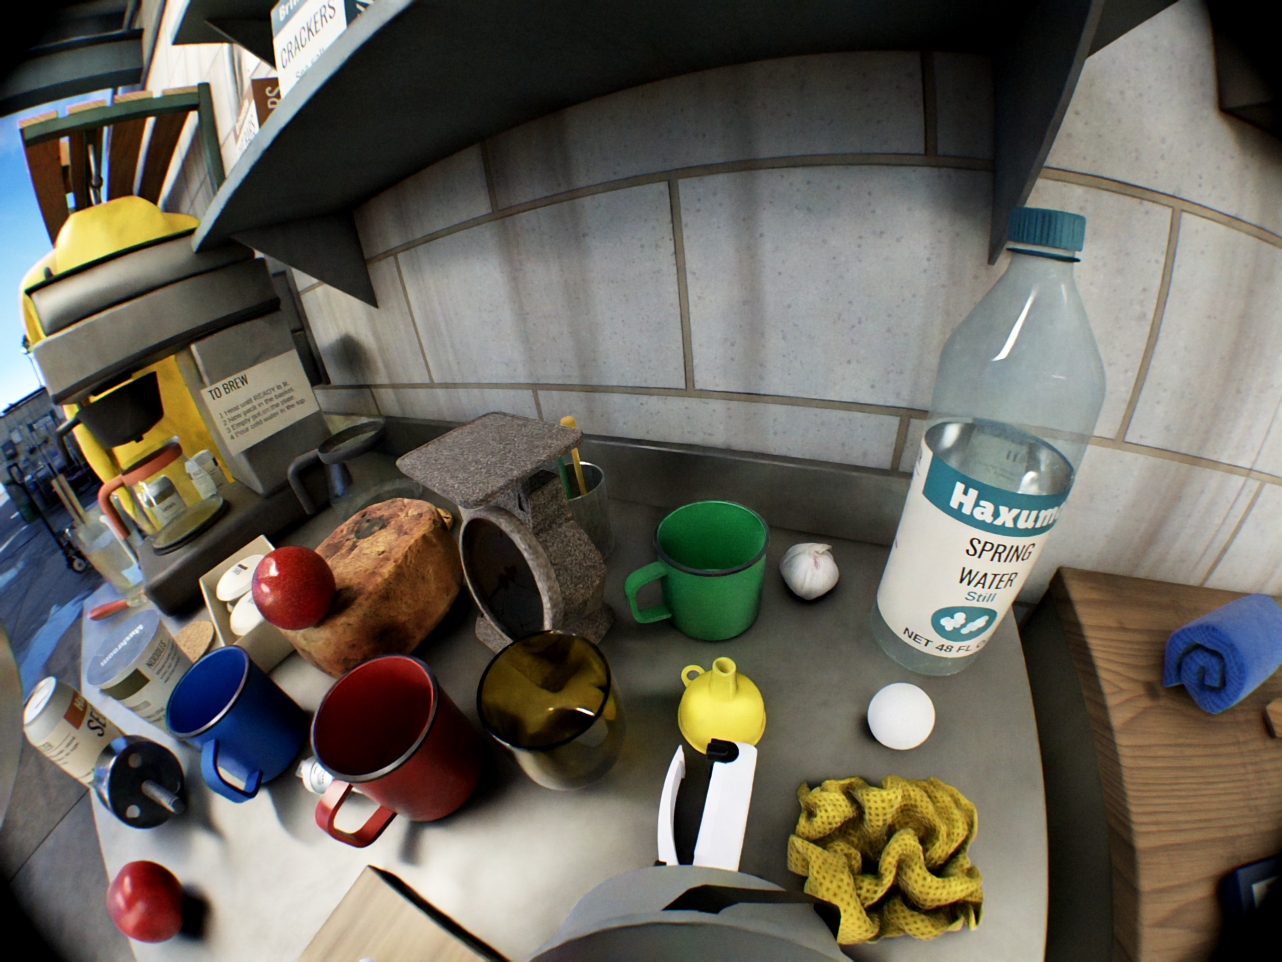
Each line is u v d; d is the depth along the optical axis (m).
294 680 0.302
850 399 0.336
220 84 0.422
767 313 0.330
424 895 0.165
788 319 0.325
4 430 3.248
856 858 0.154
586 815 0.211
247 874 0.152
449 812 0.207
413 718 0.264
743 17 0.158
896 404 0.319
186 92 0.395
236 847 0.166
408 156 0.322
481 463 0.233
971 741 0.202
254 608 0.322
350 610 0.253
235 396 0.421
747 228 0.299
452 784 0.205
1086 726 0.201
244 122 0.270
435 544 0.331
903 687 0.214
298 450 0.518
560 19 0.150
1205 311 0.144
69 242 0.332
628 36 0.178
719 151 0.273
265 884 0.150
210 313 0.368
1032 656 0.317
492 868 0.183
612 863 0.185
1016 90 0.133
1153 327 0.177
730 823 0.172
